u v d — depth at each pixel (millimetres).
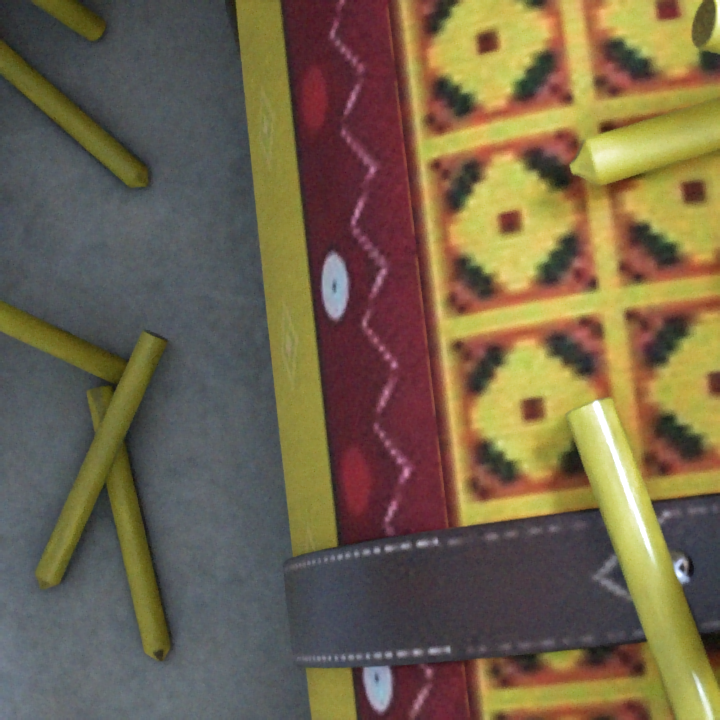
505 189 362
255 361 638
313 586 410
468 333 364
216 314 640
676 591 336
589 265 354
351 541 394
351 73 387
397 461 376
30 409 636
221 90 650
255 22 438
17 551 630
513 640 353
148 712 623
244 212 644
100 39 652
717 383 346
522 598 352
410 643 369
